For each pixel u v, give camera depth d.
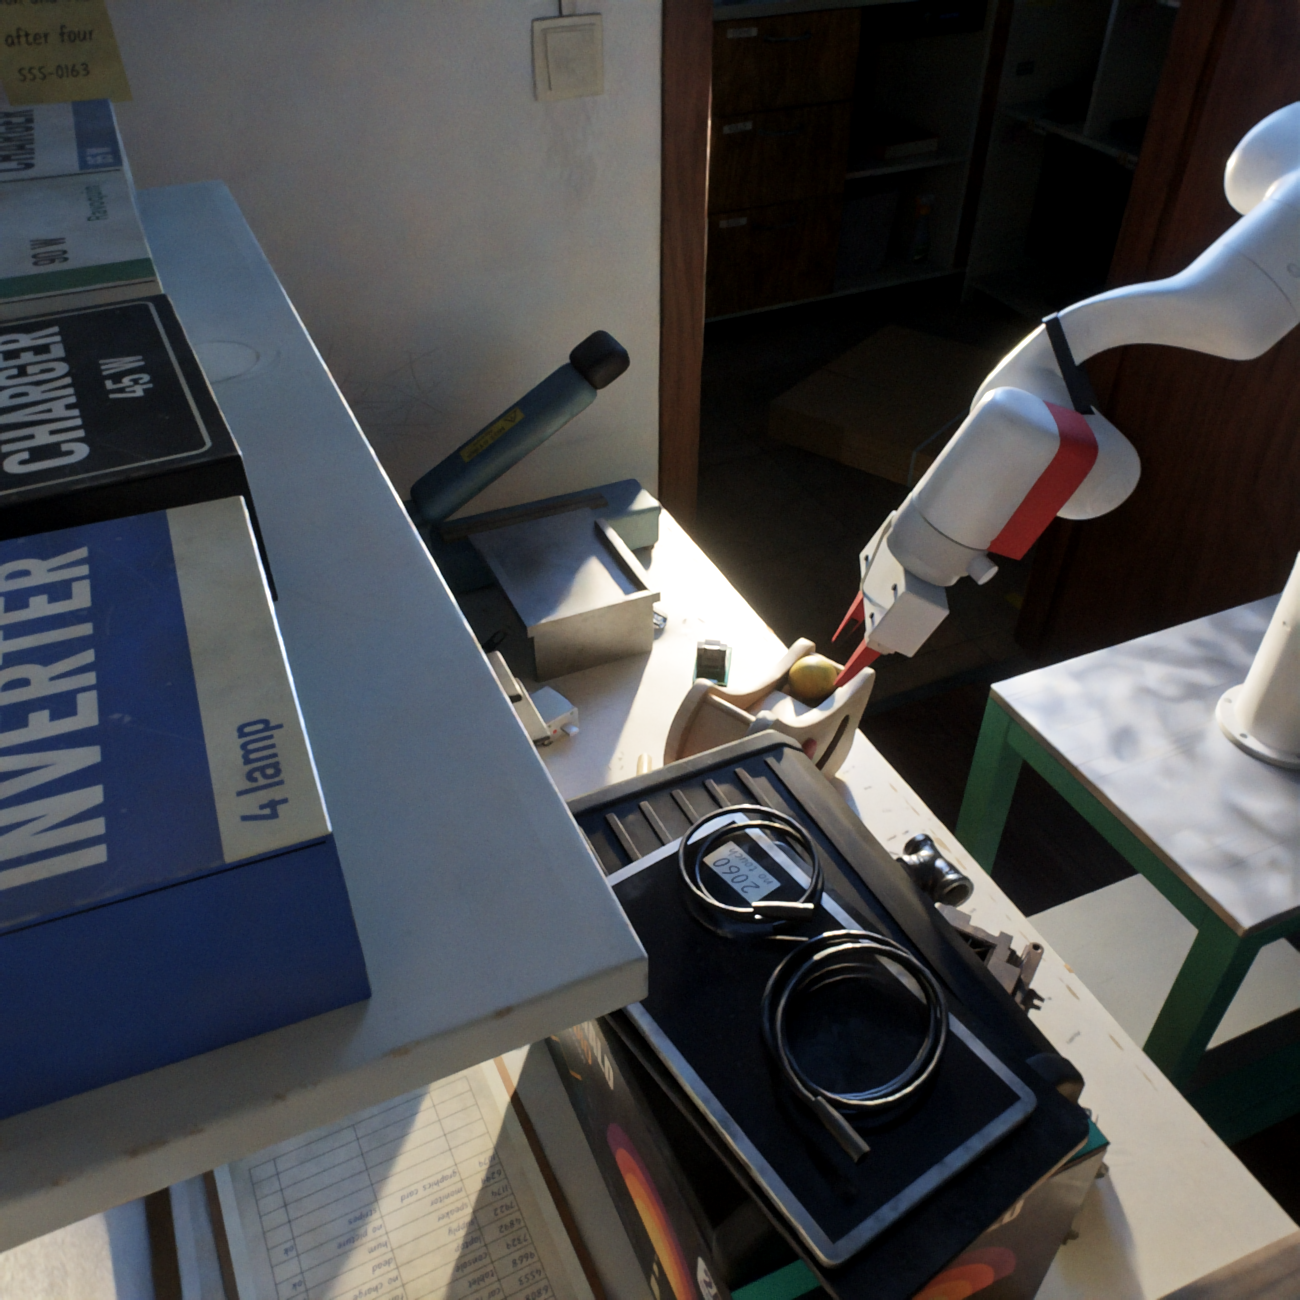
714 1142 0.584
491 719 0.362
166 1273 0.845
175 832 0.246
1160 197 1.820
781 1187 0.553
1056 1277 0.773
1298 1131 1.589
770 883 0.698
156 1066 0.268
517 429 1.288
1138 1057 0.899
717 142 3.229
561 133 1.328
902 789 1.124
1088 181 3.426
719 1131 0.580
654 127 1.368
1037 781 2.146
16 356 0.430
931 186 3.806
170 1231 0.900
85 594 0.313
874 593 0.931
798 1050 0.610
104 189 0.583
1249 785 1.150
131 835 0.245
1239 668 1.290
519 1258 0.781
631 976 0.293
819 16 3.140
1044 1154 0.577
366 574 0.424
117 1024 0.255
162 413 0.395
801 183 3.410
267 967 0.262
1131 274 1.912
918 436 2.965
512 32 1.244
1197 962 1.085
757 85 3.181
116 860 0.240
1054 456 0.825
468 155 1.299
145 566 0.323
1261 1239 0.793
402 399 1.436
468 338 1.425
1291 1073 1.442
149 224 0.719
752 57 3.130
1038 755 1.229
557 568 1.298
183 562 0.325
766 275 3.543
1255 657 1.305
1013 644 2.465
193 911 0.243
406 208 1.305
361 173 1.264
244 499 0.383
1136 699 1.251
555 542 1.340
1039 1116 0.593
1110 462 0.857
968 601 2.585
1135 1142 0.846
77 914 0.232
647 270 1.472
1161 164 1.802
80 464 0.368
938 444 2.931
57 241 0.525
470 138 1.290
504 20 1.234
